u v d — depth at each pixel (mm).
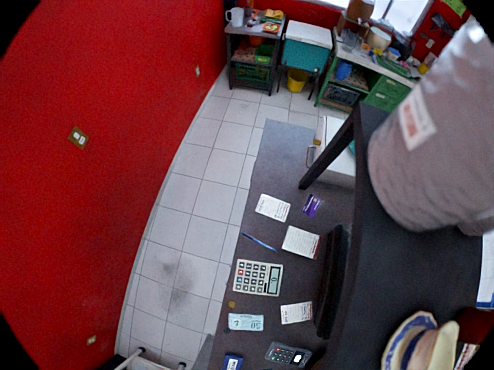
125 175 1123
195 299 1445
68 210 695
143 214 1469
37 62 308
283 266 670
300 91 2166
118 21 580
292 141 833
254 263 654
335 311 483
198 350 1287
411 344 148
